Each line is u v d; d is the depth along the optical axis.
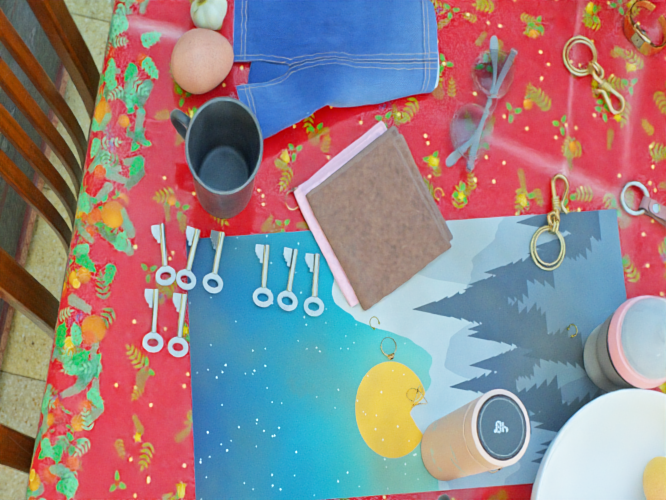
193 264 0.939
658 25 0.992
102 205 0.946
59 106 1.046
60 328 0.925
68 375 0.917
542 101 0.976
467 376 0.924
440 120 0.971
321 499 0.902
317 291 0.929
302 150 0.963
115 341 0.926
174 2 0.987
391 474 0.907
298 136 0.966
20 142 0.958
